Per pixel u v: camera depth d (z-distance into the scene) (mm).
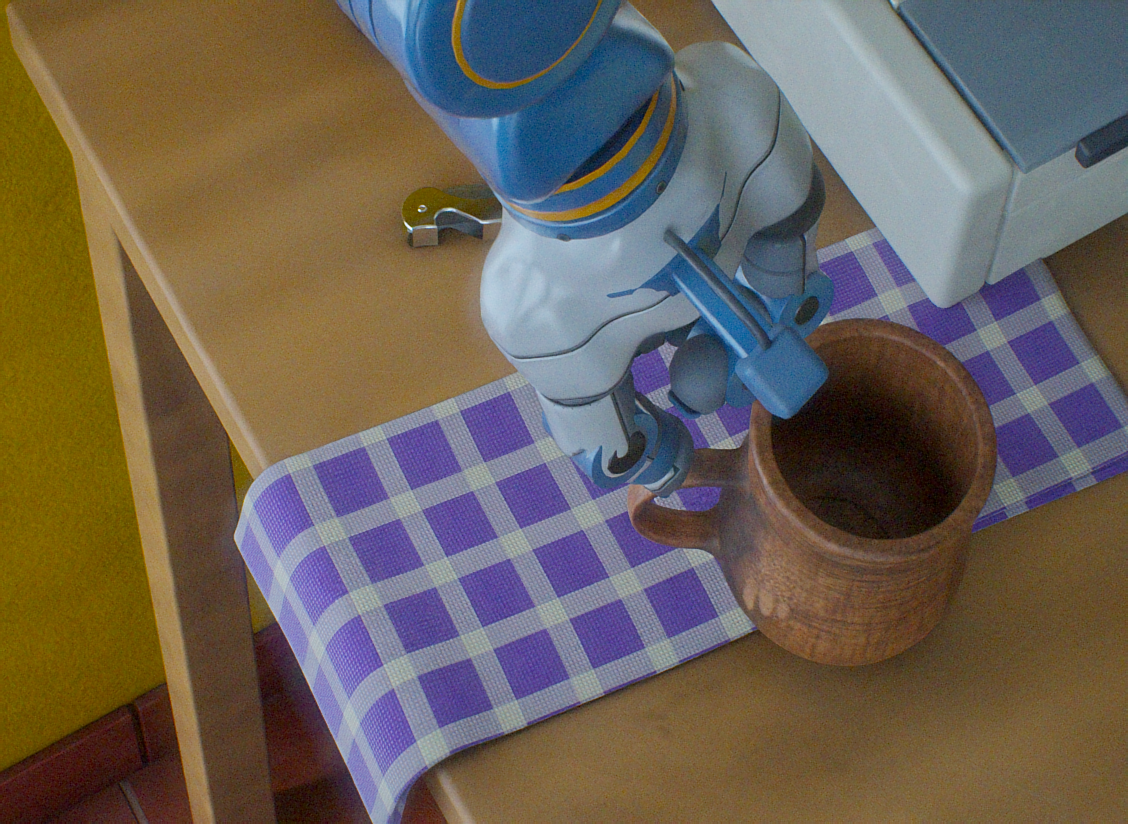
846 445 978
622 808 931
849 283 1043
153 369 1245
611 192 717
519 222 737
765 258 792
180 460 1315
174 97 1080
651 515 941
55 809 1733
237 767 1597
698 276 742
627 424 806
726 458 911
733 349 730
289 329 1025
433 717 939
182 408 1283
